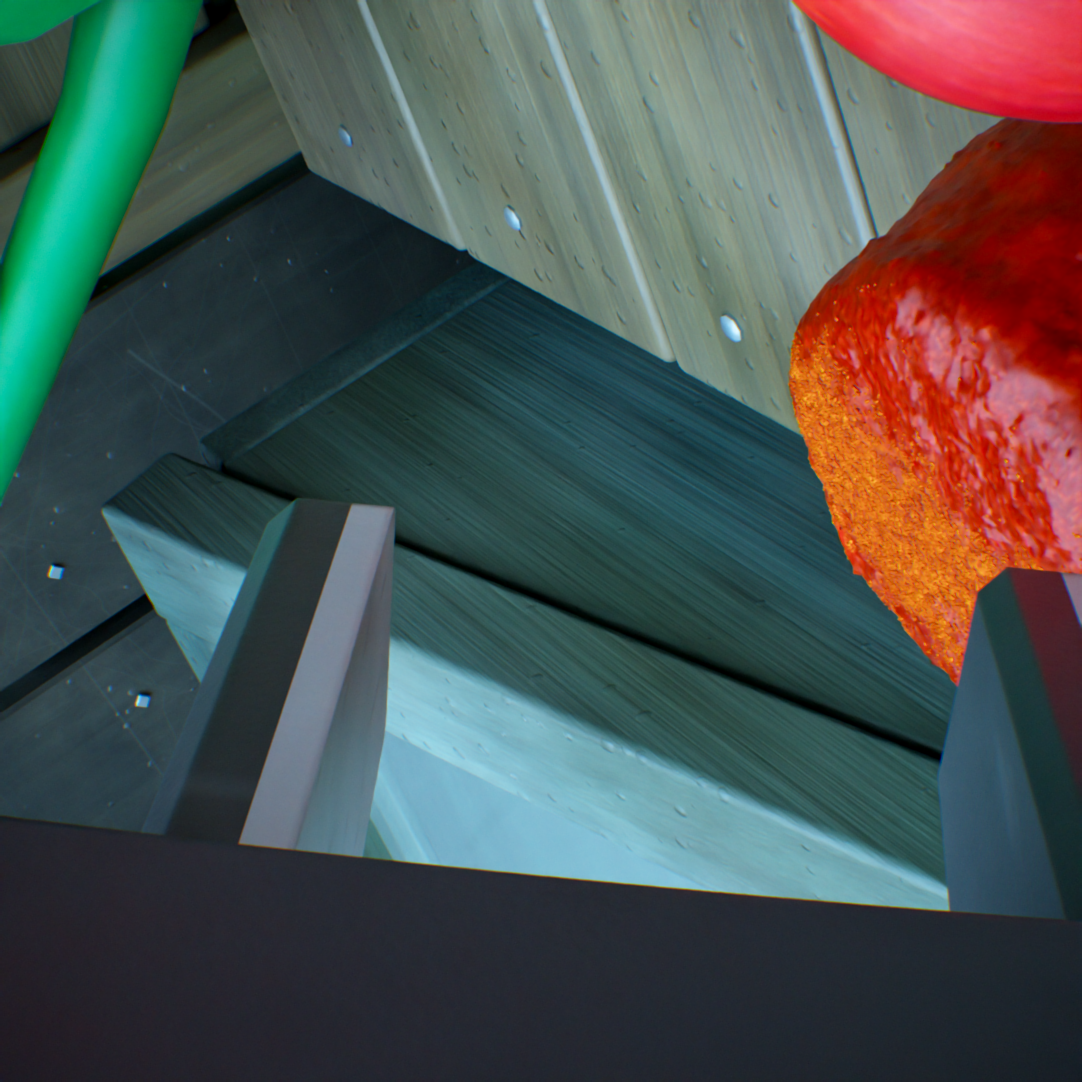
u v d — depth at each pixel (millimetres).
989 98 235
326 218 828
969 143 328
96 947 91
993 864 141
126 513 642
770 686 504
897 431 306
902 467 311
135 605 861
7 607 817
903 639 499
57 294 519
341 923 93
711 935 95
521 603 547
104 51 494
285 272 828
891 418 306
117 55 494
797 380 328
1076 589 155
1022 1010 92
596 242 523
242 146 671
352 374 670
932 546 315
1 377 526
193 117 658
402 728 585
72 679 844
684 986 92
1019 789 136
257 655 136
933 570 322
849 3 230
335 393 665
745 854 485
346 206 831
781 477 561
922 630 337
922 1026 90
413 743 587
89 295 528
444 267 865
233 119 665
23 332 522
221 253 810
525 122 516
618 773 505
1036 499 284
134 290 797
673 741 491
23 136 647
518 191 545
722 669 515
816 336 316
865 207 410
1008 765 140
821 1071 88
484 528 586
